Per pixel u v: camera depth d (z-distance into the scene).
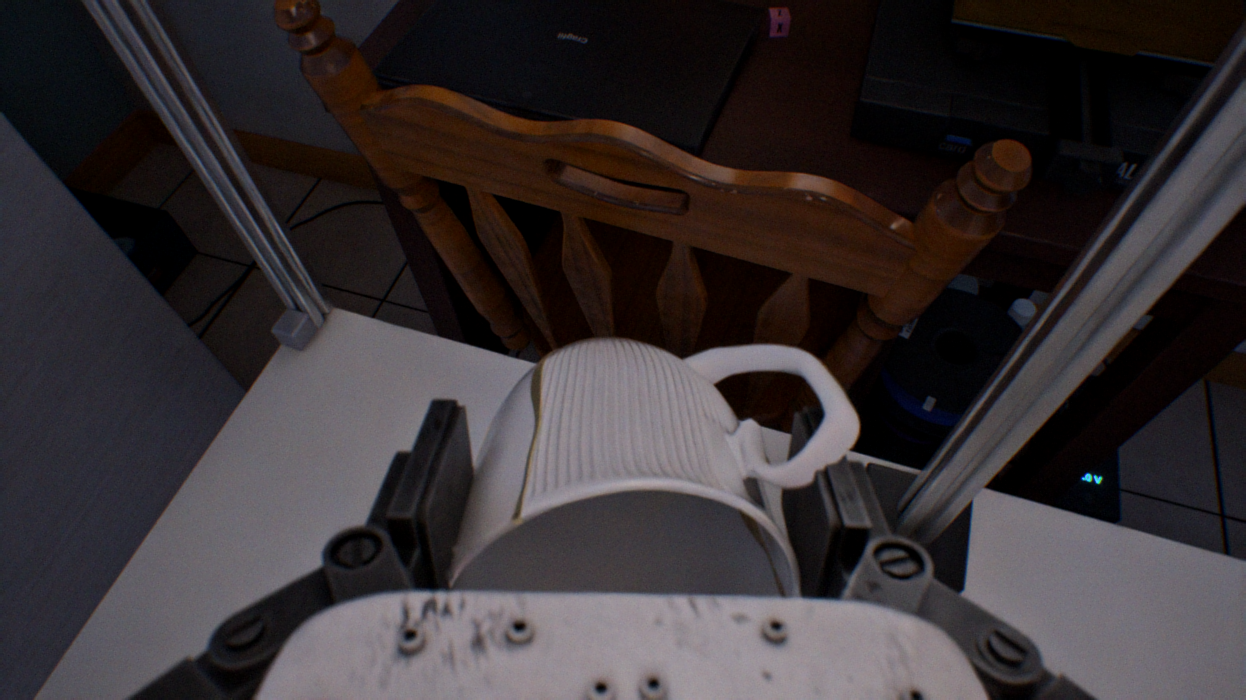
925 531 0.387
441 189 0.947
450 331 1.070
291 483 0.436
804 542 0.159
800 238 0.499
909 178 0.644
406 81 0.699
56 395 0.916
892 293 0.513
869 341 0.588
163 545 0.417
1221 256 0.589
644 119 0.659
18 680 0.958
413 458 0.151
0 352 0.834
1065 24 0.595
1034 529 0.412
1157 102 0.620
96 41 1.590
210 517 0.425
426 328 1.479
